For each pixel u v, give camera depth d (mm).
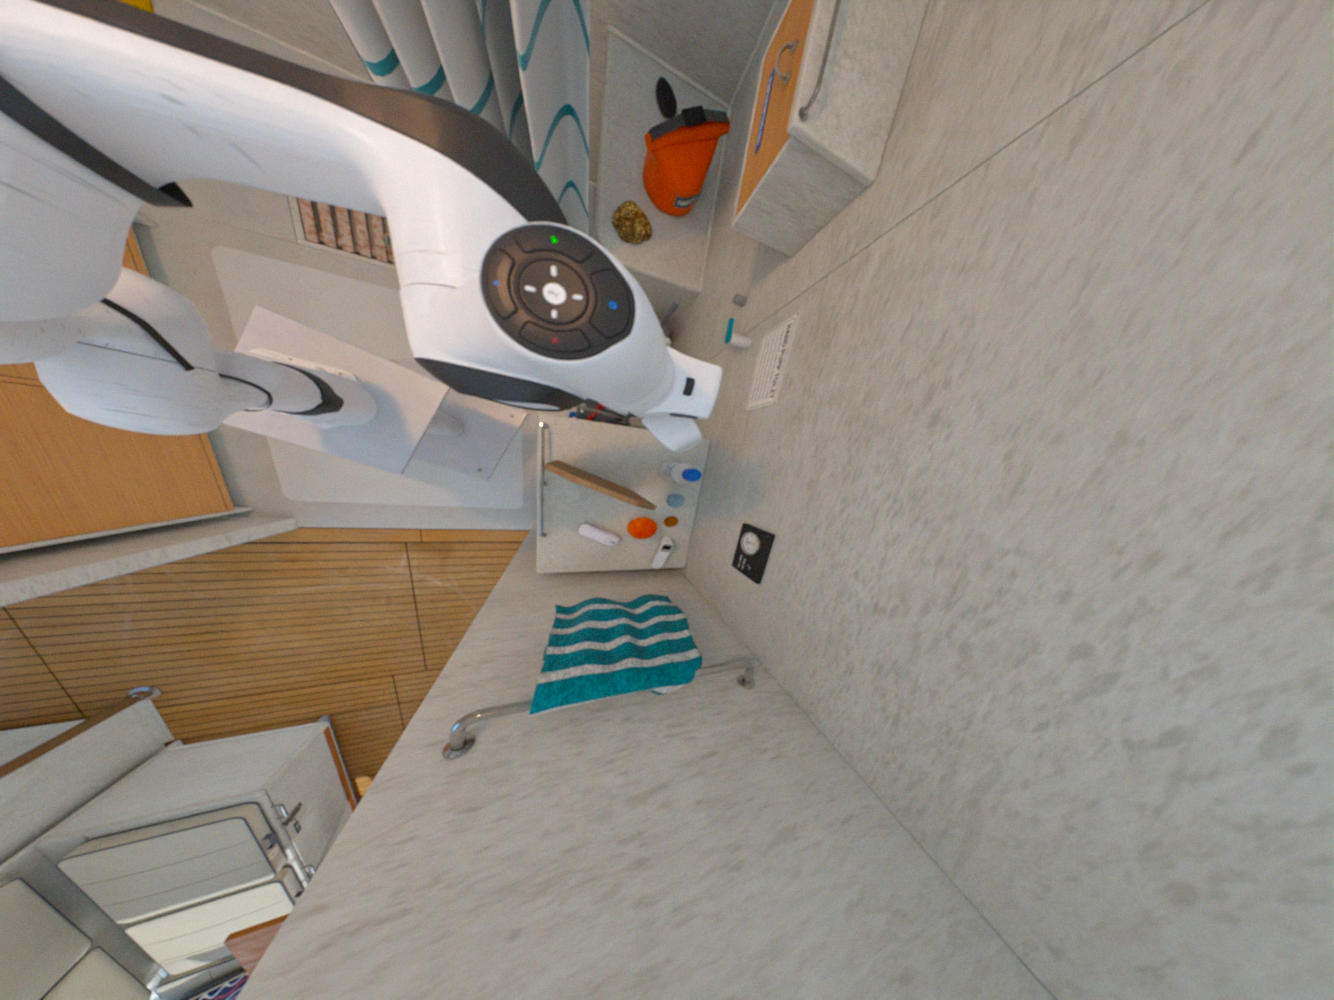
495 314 133
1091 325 219
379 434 699
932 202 325
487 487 1358
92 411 332
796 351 521
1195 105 185
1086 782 211
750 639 608
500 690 445
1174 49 193
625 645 477
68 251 132
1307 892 147
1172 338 189
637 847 281
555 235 123
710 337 879
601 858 270
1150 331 196
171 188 152
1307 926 147
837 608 414
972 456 281
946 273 309
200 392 378
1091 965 205
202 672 1248
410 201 144
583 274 129
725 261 809
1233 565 168
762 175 411
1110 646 204
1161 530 189
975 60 295
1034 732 235
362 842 264
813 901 257
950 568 293
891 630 344
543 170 574
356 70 831
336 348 622
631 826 296
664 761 365
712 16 662
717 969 217
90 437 731
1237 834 163
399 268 161
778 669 523
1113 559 205
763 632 569
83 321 284
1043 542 236
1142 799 190
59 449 688
